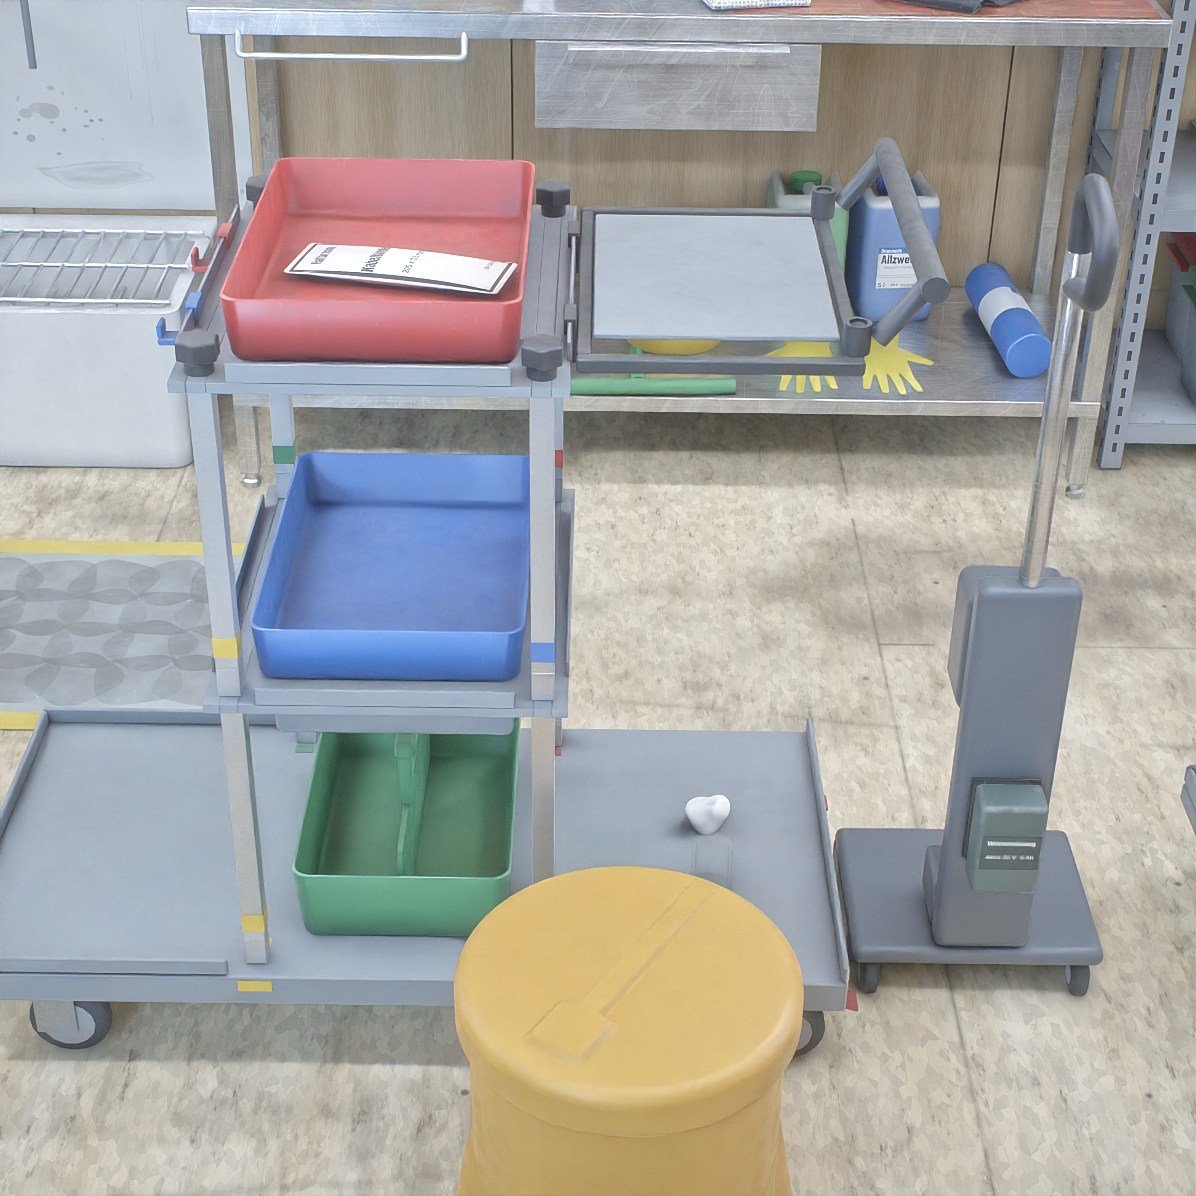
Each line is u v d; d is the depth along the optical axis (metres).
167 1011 2.563
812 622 3.377
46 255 3.845
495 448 3.907
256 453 3.718
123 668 3.229
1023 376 3.733
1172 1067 2.498
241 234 2.313
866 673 3.247
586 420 4.015
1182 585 3.494
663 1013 1.999
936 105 3.949
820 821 2.614
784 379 3.717
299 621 2.314
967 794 2.421
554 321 2.112
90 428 3.772
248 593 2.373
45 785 2.683
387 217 2.353
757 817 2.641
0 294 3.682
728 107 3.344
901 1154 2.371
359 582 2.390
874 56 3.899
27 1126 2.393
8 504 3.693
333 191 2.346
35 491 3.737
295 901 2.486
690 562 3.542
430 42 3.890
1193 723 3.137
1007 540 3.622
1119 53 3.887
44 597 3.411
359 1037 2.527
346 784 2.686
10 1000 2.576
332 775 2.671
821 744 3.077
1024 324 3.729
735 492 3.765
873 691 3.203
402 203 2.352
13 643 3.288
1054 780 3.005
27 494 3.727
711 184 4.036
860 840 2.741
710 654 3.289
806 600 3.437
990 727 2.369
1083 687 3.219
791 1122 2.413
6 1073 2.467
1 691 3.169
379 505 2.551
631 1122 1.916
